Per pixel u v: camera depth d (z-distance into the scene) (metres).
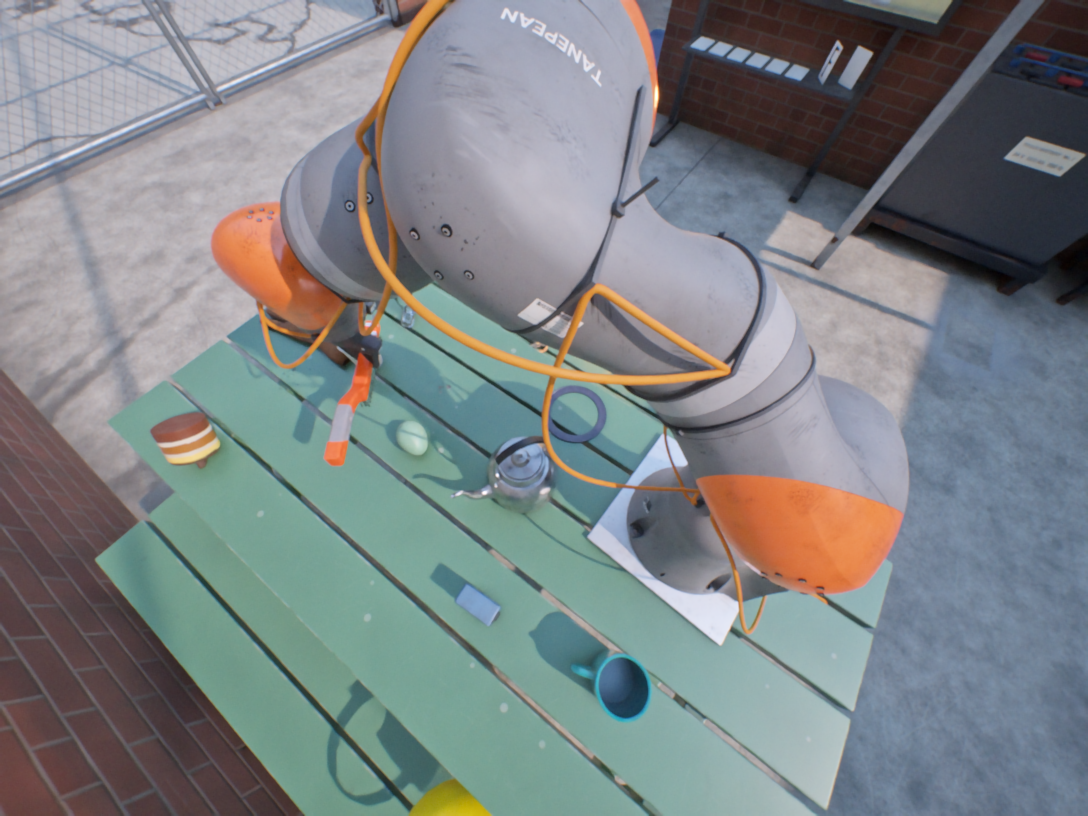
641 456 0.824
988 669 1.267
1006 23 1.235
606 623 0.678
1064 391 1.776
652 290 0.211
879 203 2.108
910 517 1.494
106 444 1.571
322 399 0.873
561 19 0.169
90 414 1.631
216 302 1.927
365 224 0.207
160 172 2.403
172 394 0.872
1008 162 1.736
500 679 0.647
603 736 0.606
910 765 1.151
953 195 1.916
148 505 1.461
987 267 2.147
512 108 0.159
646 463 0.803
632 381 0.205
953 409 1.721
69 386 1.692
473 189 0.163
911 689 1.238
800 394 0.286
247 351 0.930
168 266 2.034
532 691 0.631
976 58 1.317
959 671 1.263
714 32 2.339
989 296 2.044
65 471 1.375
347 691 0.861
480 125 0.157
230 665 0.879
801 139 2.464
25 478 1.186
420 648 0.655
